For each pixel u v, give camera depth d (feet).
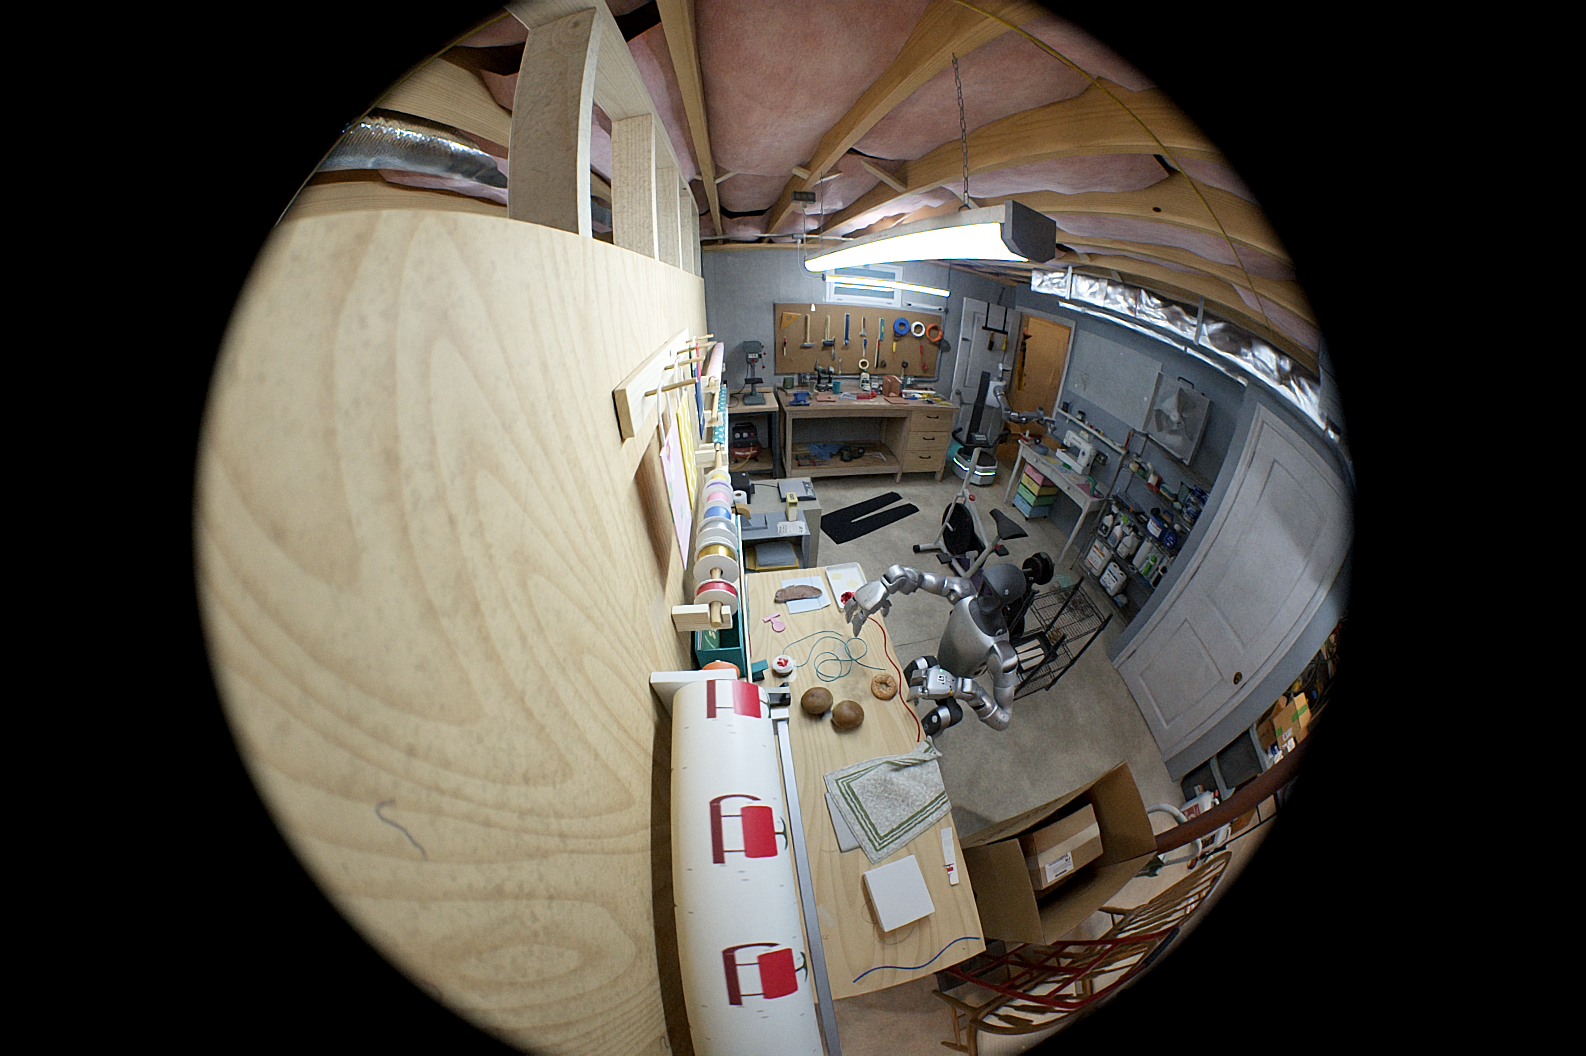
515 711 0.468
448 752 0.277
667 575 1.912
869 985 0.956
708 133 1.951
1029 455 9.559
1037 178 1.624
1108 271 3.766
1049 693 5.541
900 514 10.719
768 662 3.631
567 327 0.759
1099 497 7.152
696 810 0.845
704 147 1.999
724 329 10.361
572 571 0.807
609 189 2.808
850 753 2.788
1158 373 4.498
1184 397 3.917
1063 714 5.071
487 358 0.452
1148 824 1.171
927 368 11.655
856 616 3.066
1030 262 5.933
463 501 0.418
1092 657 5.965
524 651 0.545
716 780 0.920
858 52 0.663
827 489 11.946
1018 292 9.681
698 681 1.228
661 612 1.686
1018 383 14.536
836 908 1.624
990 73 0.552
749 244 8.889
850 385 11.889
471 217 0.288
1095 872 1.430
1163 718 3.665
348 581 0.183
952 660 3.331
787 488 7.158
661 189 2.327
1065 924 0.846
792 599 4.277
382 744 0.169
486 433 0.476
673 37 0.450
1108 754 3.999
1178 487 4.974
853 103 1.393
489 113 0.550
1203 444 3.942
